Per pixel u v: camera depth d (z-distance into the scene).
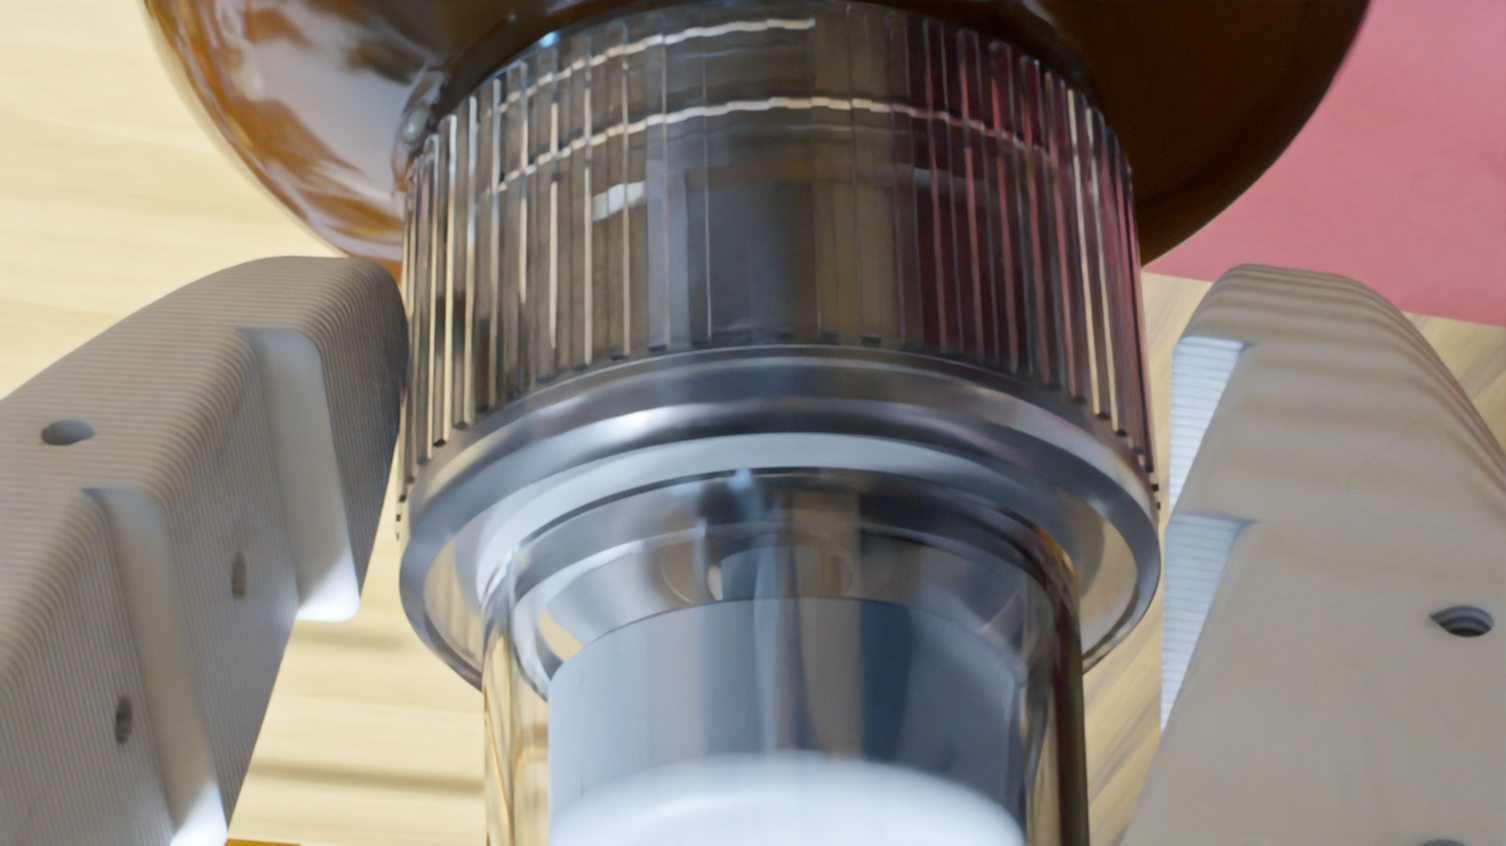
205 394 0.113
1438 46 0.213
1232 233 0.230
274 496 0.119
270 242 0.312
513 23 0.126
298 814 0.416
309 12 0.129
